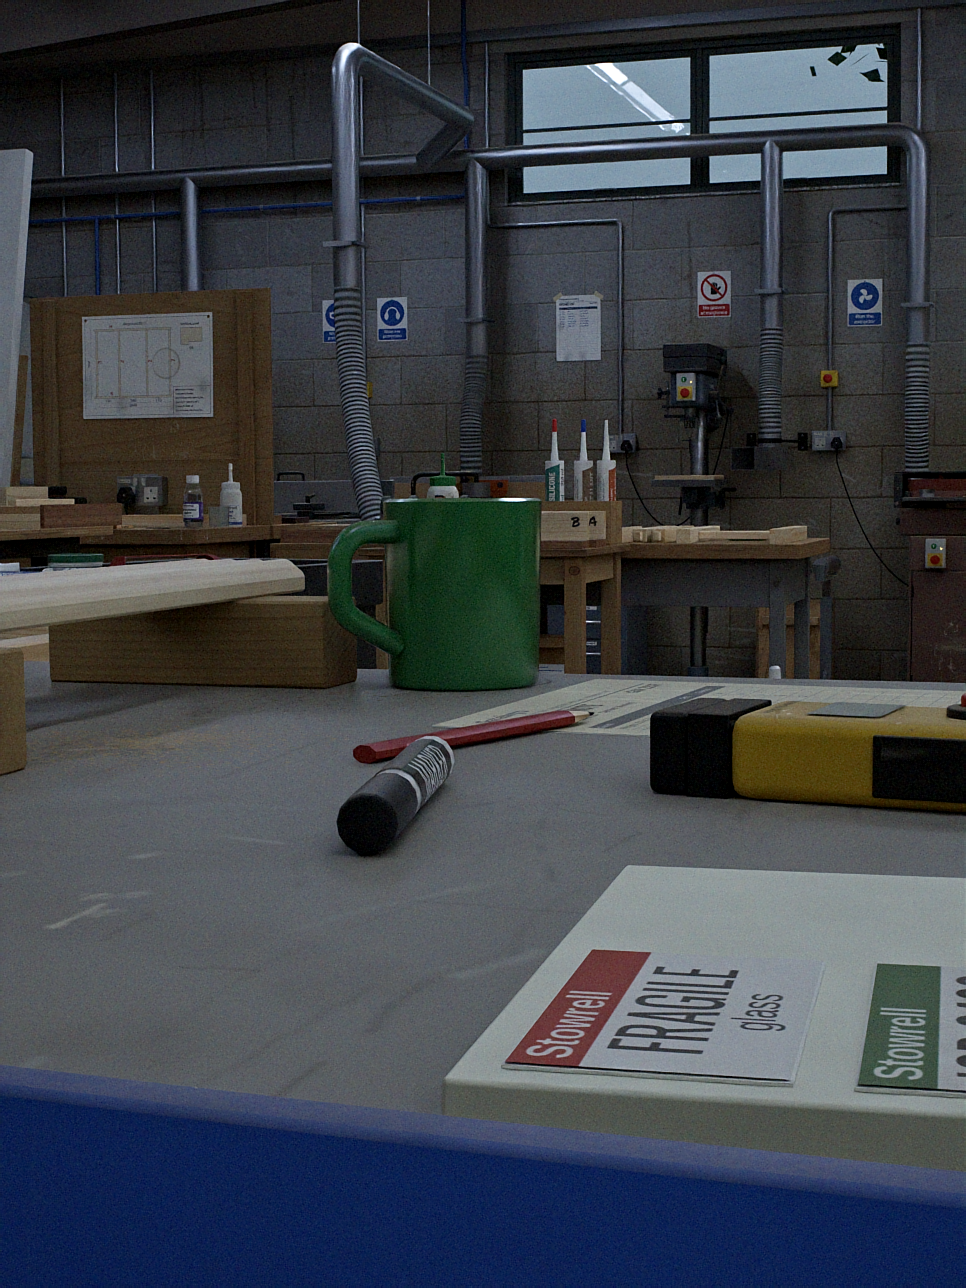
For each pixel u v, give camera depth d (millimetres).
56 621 810
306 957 416
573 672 4707
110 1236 178
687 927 390
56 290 9555
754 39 8454
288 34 9064
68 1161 180
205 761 718
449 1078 291
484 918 453
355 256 7074
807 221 8395
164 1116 176
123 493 5490
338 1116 173
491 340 8883
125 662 1005
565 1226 163
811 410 8459
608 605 5041
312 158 9079
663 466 8685
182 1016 370
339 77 7005
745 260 8493
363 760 711
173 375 5484
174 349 5477
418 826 577
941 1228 152
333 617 980
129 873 509
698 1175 159
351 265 7066
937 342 8269
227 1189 174
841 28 8312
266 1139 173
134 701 923
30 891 486
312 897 477
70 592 828
